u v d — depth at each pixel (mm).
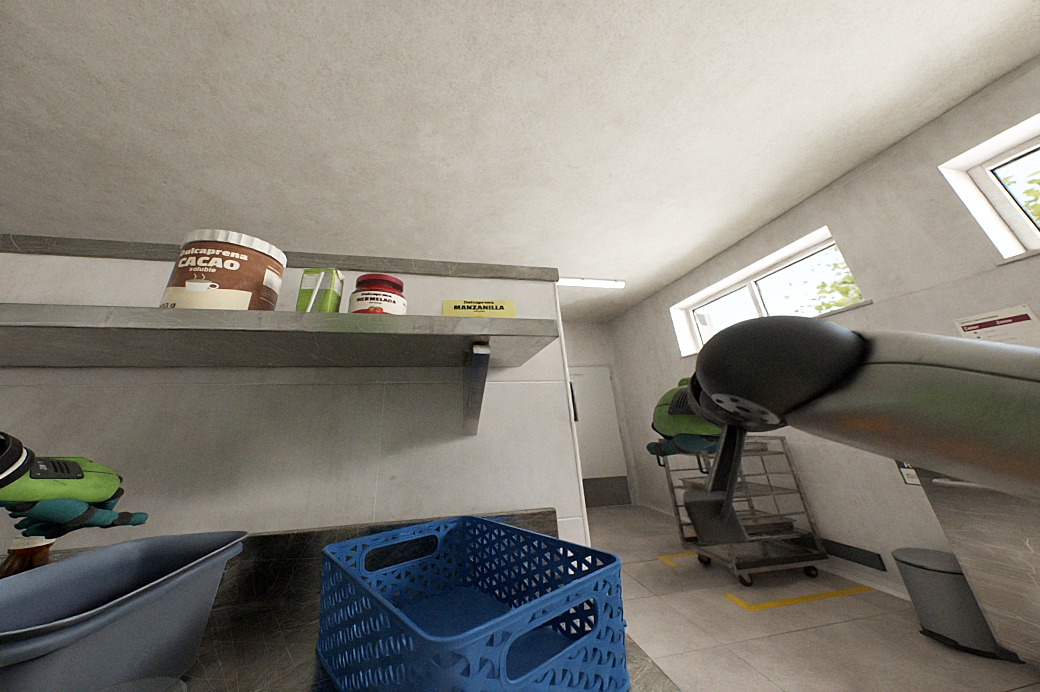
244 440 551
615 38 1249
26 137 1562
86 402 530
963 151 1548
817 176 2004
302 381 602
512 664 310
